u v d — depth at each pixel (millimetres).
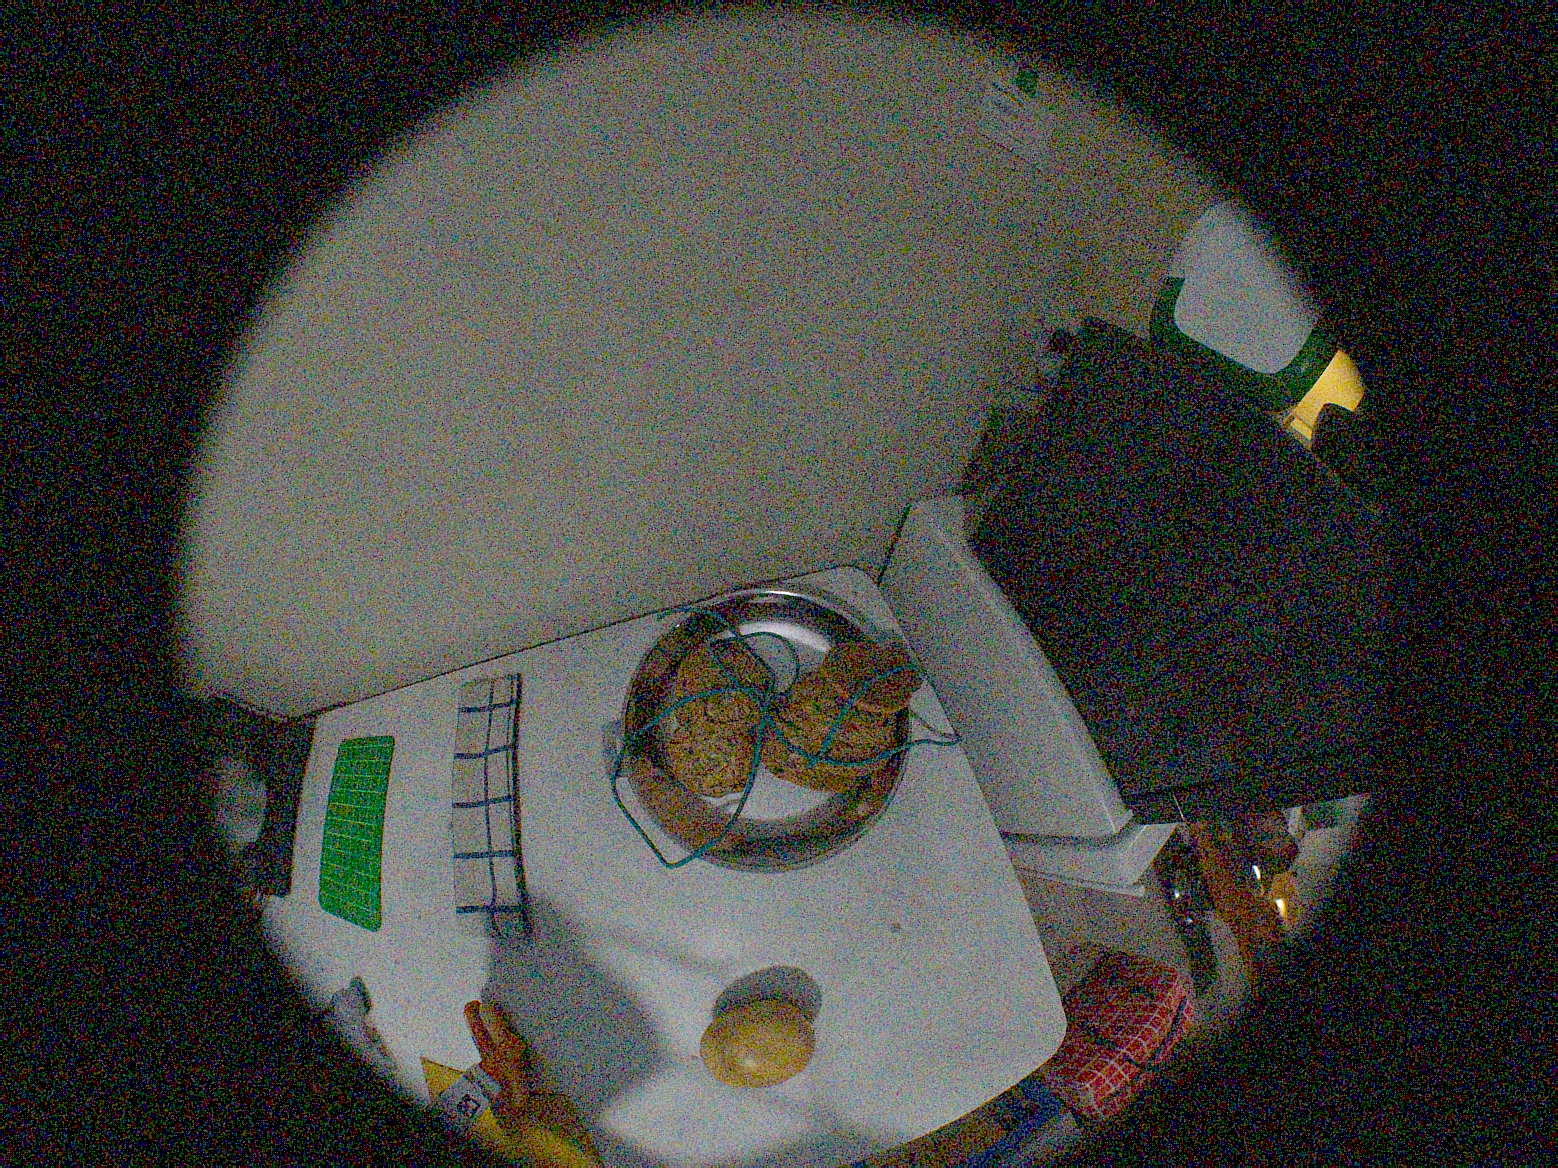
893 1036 138
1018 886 211
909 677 272
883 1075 112
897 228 144
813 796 274
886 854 246
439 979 110
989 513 274
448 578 271
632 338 179
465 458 189
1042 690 239
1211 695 98
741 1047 111
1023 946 173
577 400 201
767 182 107
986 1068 98
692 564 416
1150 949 396
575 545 321
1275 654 59
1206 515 90
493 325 124
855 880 233
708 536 385
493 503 235
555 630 425
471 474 202
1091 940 500
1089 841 186
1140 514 133
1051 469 192
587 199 86
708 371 222
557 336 154
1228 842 368
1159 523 121
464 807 226
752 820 261
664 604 467
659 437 259
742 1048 111
